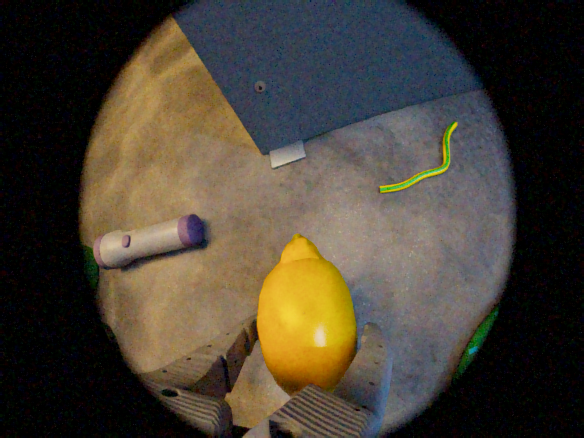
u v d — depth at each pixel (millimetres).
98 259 194
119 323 210
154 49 363
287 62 132
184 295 200
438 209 169
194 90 281
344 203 189
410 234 170
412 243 168
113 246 193
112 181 276
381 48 134
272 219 201
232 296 189
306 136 210
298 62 133
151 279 214
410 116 198
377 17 112
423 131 190
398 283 162
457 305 147
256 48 118
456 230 162
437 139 185
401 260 166
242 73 131
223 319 185
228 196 219
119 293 220
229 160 231
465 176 171
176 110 279
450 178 174
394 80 164
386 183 186
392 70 154
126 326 207
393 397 140
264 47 118
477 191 165
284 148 214
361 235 179
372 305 162
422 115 195
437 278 156
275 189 209
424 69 157
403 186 176
